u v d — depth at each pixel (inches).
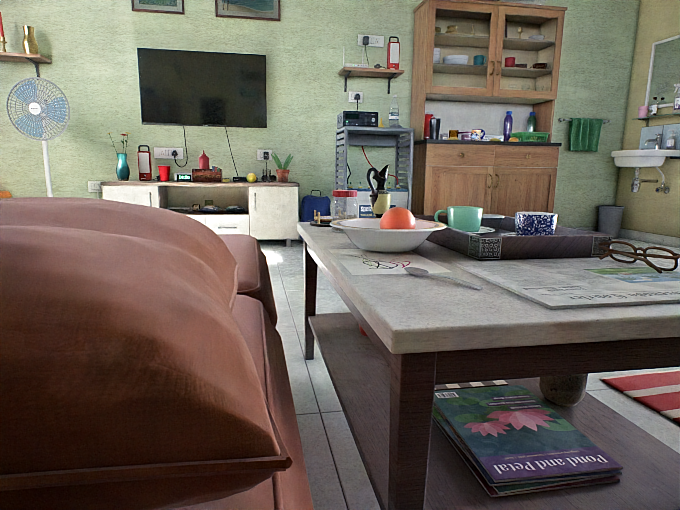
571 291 24.50
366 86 152.54
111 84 138.92
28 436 6.38
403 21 150.89
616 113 170.58
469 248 34.98
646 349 22.43
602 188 175.20
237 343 8.20
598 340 20.71
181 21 139.23
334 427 43.09
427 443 20.91
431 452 29.76
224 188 149.40
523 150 148.94
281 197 138.67
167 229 13.66
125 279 8.08
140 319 7.32
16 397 6.34
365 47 149.24
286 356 59.31
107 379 6.66
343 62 147.71
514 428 31.52
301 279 101.01
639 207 166.21
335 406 46.92
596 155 172.23
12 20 131.45
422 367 20.14
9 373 6.40
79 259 8.10
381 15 149.31
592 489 26.47
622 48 166.35
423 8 143.23
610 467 27.47
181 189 147.08
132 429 6.63
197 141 146.22
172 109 140.73
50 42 134.10
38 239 8.27
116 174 134.92
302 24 145.51
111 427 6.58
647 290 24.91
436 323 19.67
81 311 7.12
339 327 53.18
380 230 33.21
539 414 33.39
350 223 40.01
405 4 150.03
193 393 6.84
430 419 20.71
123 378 6.71
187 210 139.57
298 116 150.38
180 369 6.96
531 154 149.69
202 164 138.80
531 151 149.50
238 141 148.44
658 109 157.68
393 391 21.19
